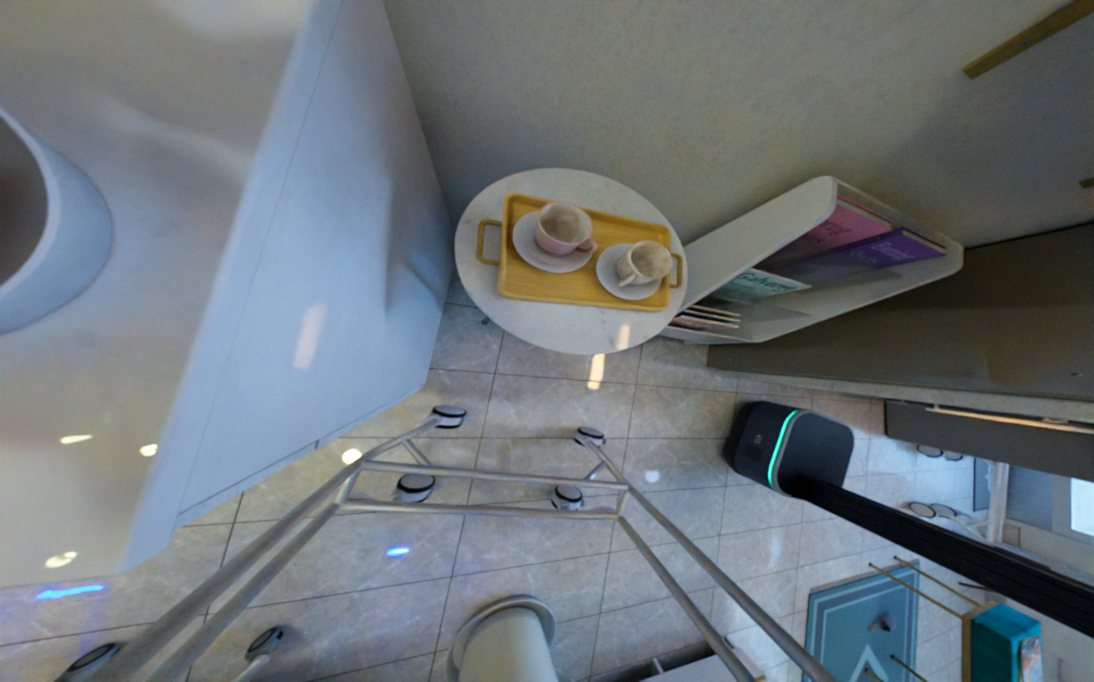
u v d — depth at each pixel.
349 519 0.738
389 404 0.495
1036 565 0.608
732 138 0.370
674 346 1.126
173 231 0.141
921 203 0.457
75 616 0.575
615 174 0.466
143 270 0.137
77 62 0.132
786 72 0.284
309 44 0.168
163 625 0.215
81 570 0.126
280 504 0.692
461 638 0.814
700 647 1.110
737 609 1.184
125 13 0.138
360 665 0.734
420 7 0.262
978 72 0.263
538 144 0.417
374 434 0.765
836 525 1.433
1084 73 0.258
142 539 0.136
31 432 0.123
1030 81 0.269
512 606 0.866
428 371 0.817
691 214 0.561
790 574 1.303
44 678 0.558
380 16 0.237
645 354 1.077
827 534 1.406
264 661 0.601
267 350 0.194
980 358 0.526
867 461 1.548
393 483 0.776
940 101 0.296
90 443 0.129
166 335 0.139
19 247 0.121
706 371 1.178
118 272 0.134
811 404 1.403
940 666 1.725
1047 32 0.230
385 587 0.760
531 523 0.901
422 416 0.807
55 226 0.110
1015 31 0.234
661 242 0.454
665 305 0.431
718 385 1.197
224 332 0.154
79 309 0.129
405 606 0.774
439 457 0.818
